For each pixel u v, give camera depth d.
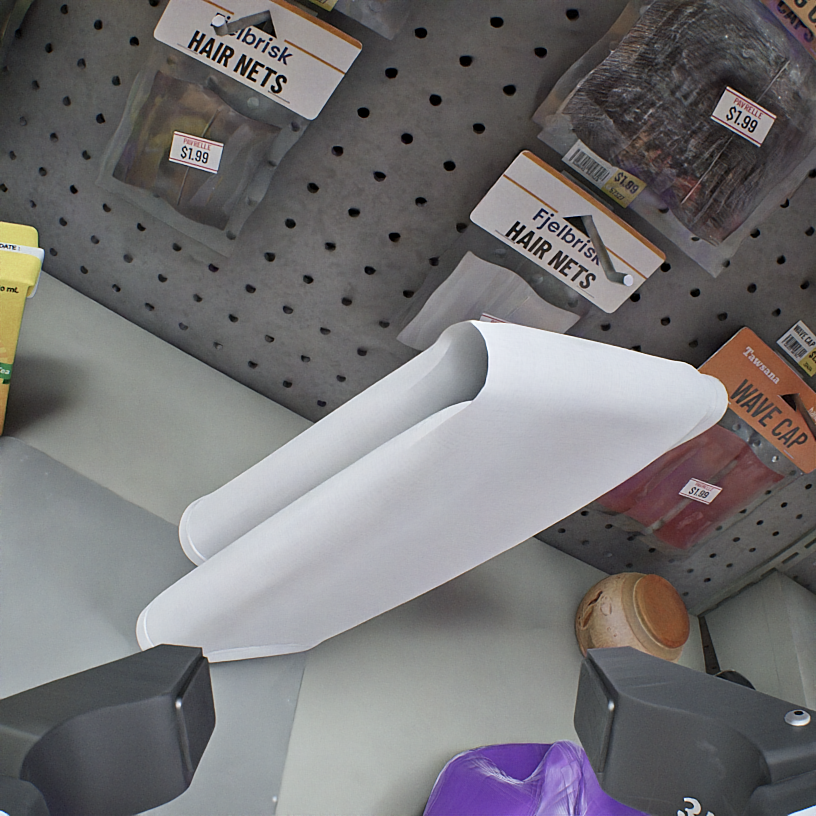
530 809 0.287
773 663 0.454
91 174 0.343
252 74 0.277
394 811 0.293
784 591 0.489
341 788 0.288
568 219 0.333
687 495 0.411
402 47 0.289
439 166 0.328
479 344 0.153
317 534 0.180
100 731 0.084
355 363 0.415
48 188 0.350
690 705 0.088
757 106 0.224
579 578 0.496
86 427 0.338
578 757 0.335
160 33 0.264
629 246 0.316
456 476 0.162
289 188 0.343
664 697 0.092
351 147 0.325
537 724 0.381
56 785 0.073
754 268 0.341
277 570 0.197
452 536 0.223
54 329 0.362
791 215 0.316
